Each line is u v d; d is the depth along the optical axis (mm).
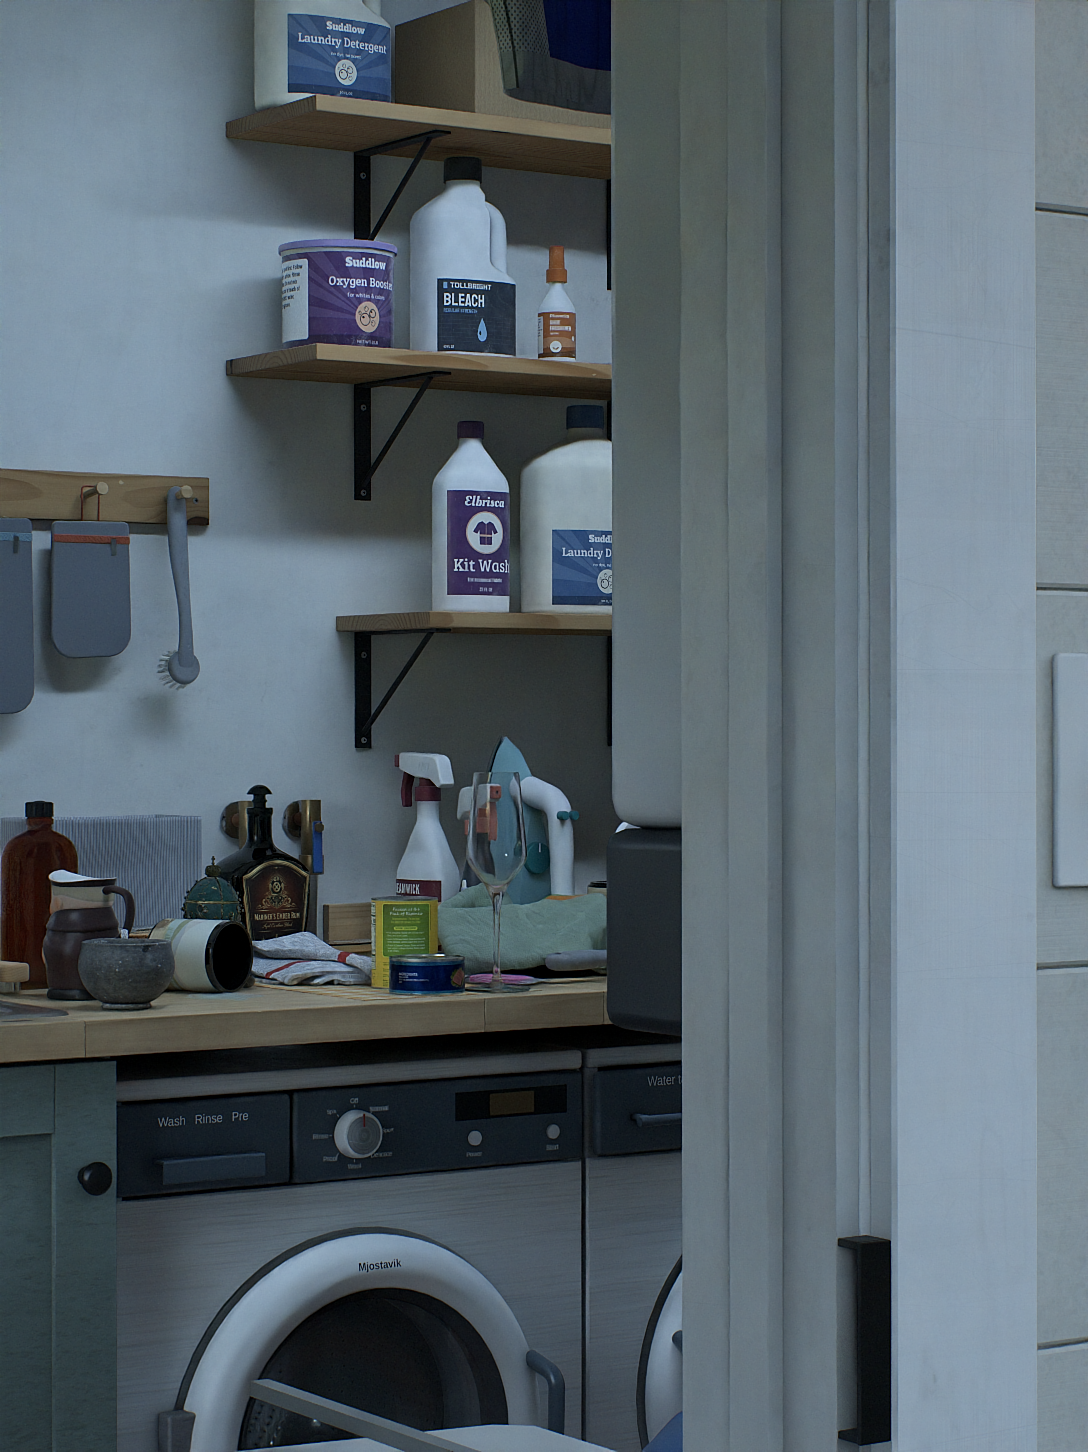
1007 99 1572
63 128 4067
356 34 4113
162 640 4143
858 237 1546
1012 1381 1573
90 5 4088
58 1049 3370
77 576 4033
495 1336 3666
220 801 4189
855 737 1544
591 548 4300
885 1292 1530
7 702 3981
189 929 3725
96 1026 3394
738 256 1582
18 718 4033
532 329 4455
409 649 4346
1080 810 1617
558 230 4479
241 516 4206
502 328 4252
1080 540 1624
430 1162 3668
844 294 1541
